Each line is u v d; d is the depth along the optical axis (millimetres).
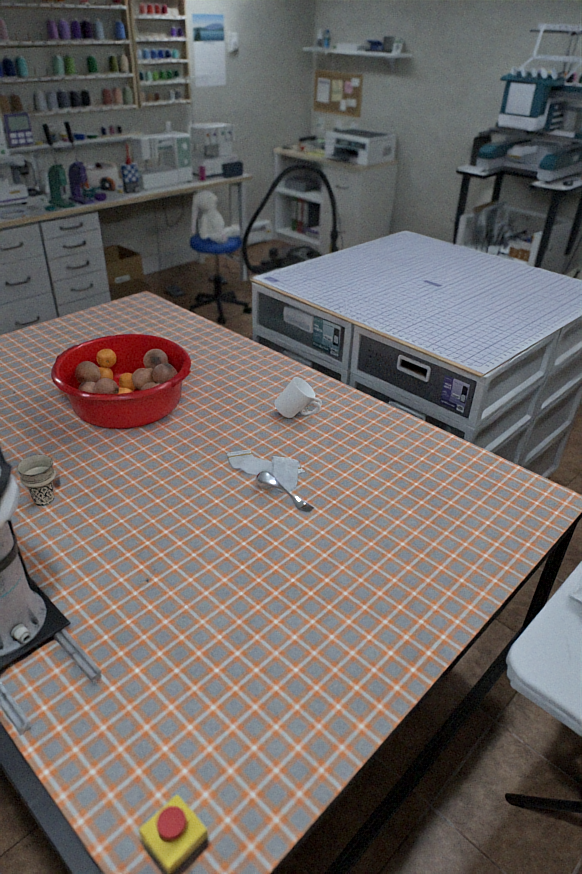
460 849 1525
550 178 3536
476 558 1372
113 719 1042
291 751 1004
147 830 854
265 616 1226
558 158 3497
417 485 1579
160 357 1880
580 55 3716
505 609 2146
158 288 4502
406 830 1558
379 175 4742
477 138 3879
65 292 3689
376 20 4535
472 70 4193
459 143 4457
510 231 4100
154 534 1408
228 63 4508
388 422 1818
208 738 1019
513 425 2162
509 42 3963
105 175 3842
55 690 1083
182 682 1102
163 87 4229
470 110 4308
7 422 1768
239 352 2164
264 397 1918
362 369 2098
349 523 1455
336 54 4878
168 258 4830
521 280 2388
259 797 944
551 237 3822
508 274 2440
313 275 2375
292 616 1228
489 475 1621
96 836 895
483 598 1278
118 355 1956
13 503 927
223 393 1931
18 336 2223
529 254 3844
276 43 4731
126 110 4111
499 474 1626
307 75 5074
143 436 1727
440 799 1621
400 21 4411
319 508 1496
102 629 1191
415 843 1534
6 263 3370
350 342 2086
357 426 1797
